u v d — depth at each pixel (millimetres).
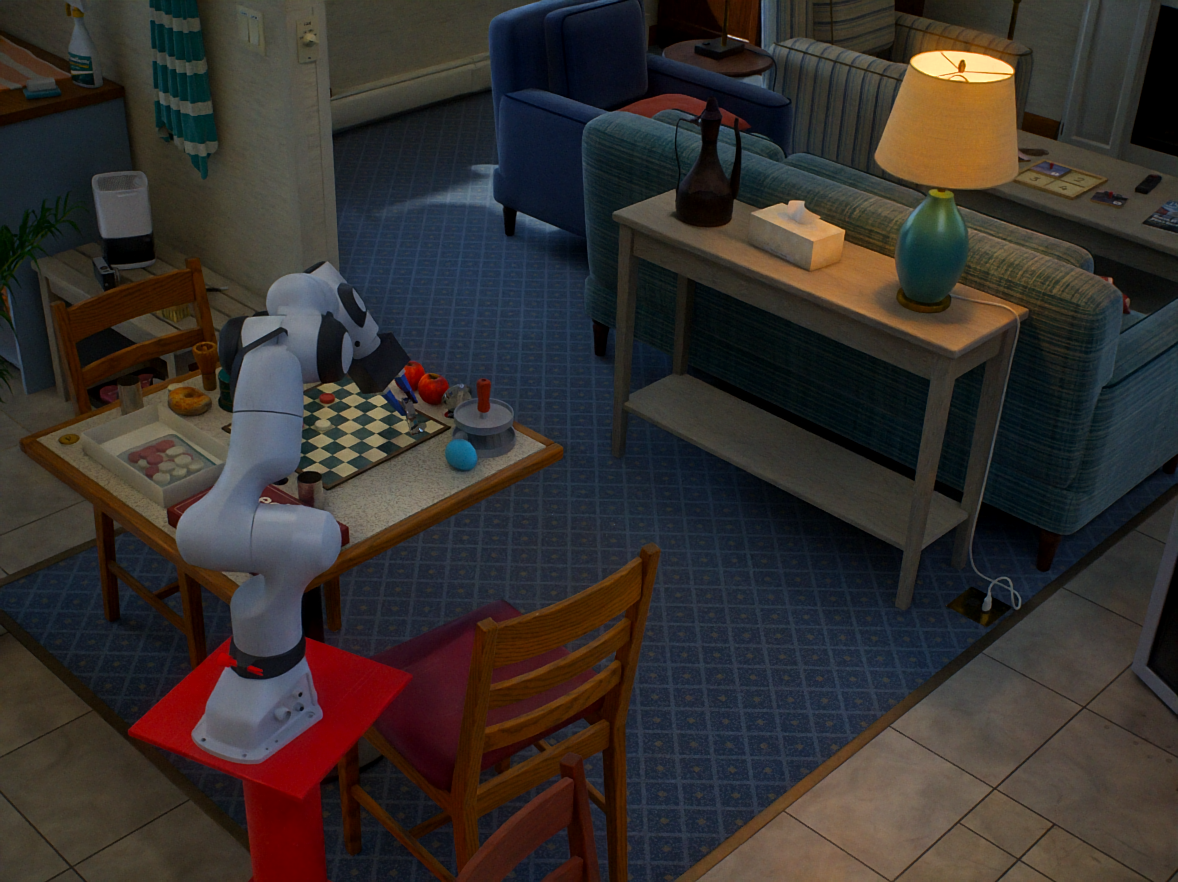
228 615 3904
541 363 5103
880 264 3969
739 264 3952
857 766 3496
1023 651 3869
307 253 4299
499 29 5576
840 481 4177
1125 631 3951
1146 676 3744
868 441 4399
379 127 6990
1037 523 4083
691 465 4582
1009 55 6275
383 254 5809
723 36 6173
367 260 5759
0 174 4473
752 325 4531
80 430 3214
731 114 5602
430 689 2942
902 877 3213
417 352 5144
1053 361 3805
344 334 2511
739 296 4027
